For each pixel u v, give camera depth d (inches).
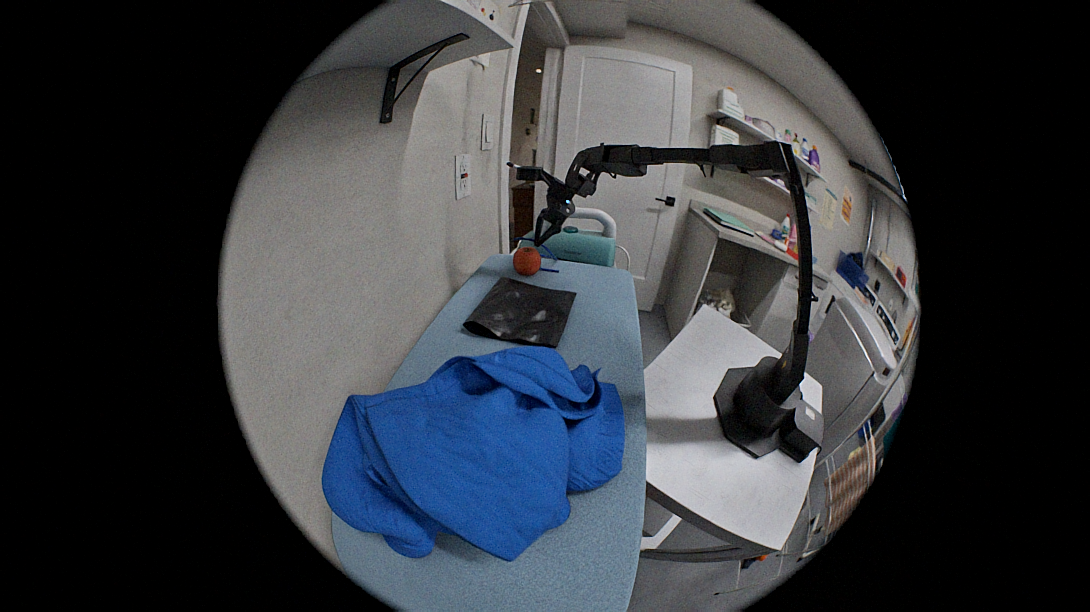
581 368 11.41
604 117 46.74
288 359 4.35
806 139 31.34
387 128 8.31
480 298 18.36
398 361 14.74
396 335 14.49
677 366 16.16
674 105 40.57
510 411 6.75
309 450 3.98
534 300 17.95
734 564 10.82
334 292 8.18
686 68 31.93
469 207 22.55
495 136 23.15
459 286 23.81
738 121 36.08
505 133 24.33
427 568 2.84
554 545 5.54
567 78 40.59
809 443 7.08
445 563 3.54
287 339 4.44
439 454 4.33
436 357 13.09
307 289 6.00
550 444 5.97
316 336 6.78
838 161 26.15
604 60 35.89
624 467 8.82
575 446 7.62
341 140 5.22
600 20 23.24
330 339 7.93
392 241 12.76
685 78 34.28
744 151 7.09
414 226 14.82
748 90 31.55
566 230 24.88
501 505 4.16
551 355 8.73
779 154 5.73
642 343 65.38
